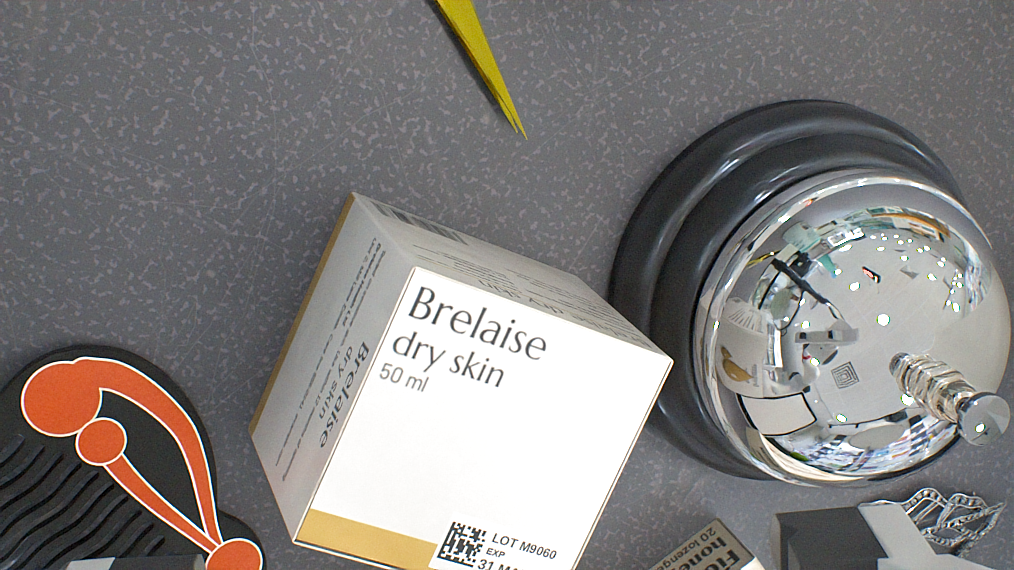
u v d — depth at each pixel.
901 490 0.440
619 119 0.379
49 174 0.342
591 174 0.381
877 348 0.344
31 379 0.347
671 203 0.376
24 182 0.341
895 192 0.358
